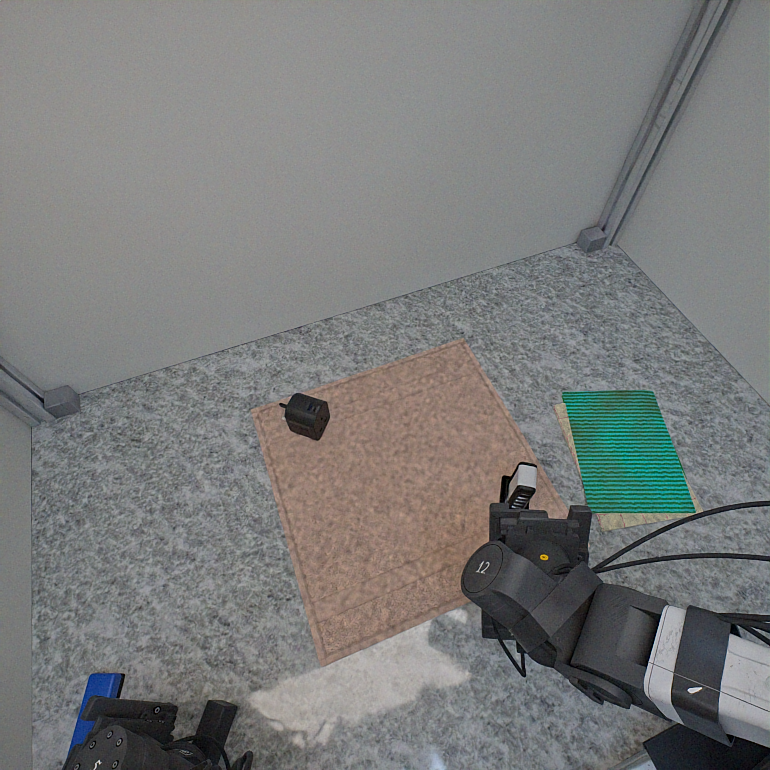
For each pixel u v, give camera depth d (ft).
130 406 2.748
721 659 1.012
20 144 1.710
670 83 2.529
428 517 2.380
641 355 2.902
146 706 1.699
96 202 1.968
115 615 2.170
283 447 2.589
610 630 1.193
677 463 2.511
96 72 1.628
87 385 2.763
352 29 1.813
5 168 1.752
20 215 1.899
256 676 2.039
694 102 2.553
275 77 1.846
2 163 1.736
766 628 0.994
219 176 2.074
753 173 2.388
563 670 1.256
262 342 2.982
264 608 2.179
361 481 2.482
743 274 2.604
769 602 2.172
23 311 2.237
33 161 1.768
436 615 2.146
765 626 0.993
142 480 2.510
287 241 2.481
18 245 1.989
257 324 2.884
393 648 2.090
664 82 2.535
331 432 2.634
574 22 2.117
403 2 1.805
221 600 2.199
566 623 1.311
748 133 2.349
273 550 2.315
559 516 2.376
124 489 2.485
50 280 2.165
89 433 2.659
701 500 2.425
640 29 2.266
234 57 1.743
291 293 2.785
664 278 3.115
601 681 1.161
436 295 3.175
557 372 2.843
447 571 2.244
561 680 2.021
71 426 2.683
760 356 2.664
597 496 2.421
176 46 1.653
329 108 2.017
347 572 2.246
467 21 1.945
